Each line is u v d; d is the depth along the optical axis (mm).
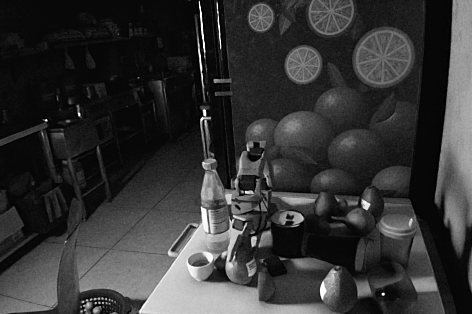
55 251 2617
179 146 4784
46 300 2118
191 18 6900
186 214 2981
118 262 2430
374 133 1090
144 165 4187
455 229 918
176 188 3496
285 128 1159
